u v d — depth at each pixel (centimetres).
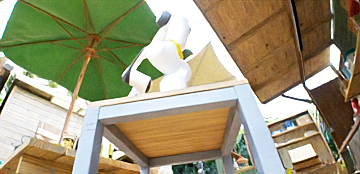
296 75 296.8
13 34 164.7
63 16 172.2
